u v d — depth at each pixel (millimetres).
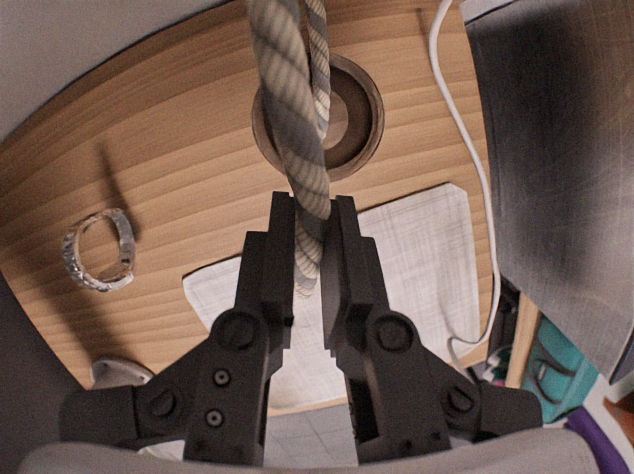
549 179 258
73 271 165
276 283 62
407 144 226
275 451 1825
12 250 237
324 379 320
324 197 73
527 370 898
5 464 159
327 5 148
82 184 219
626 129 141
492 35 259
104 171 217
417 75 204
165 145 214
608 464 620
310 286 108
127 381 290
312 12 115
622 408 553
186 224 241
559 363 704
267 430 1695
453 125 221
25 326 284
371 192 240
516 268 371
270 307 60
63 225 232
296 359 304
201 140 215
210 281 260
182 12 124
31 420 233
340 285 65
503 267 410
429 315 291
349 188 238
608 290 196
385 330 60
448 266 269
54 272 252
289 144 57
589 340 228
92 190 222
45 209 224
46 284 257
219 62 192
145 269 256
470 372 1520
